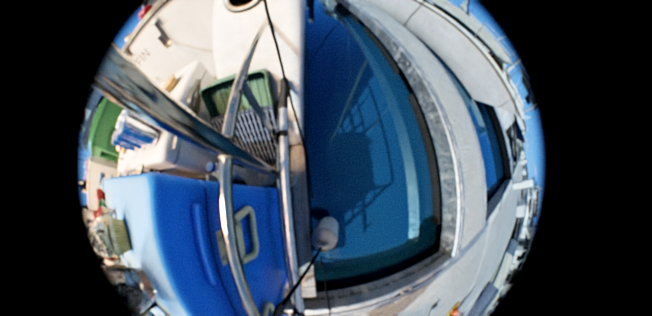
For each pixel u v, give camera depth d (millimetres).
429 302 397
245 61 166
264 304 201
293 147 666
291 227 305
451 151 689
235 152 146
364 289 615
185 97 304
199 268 86
